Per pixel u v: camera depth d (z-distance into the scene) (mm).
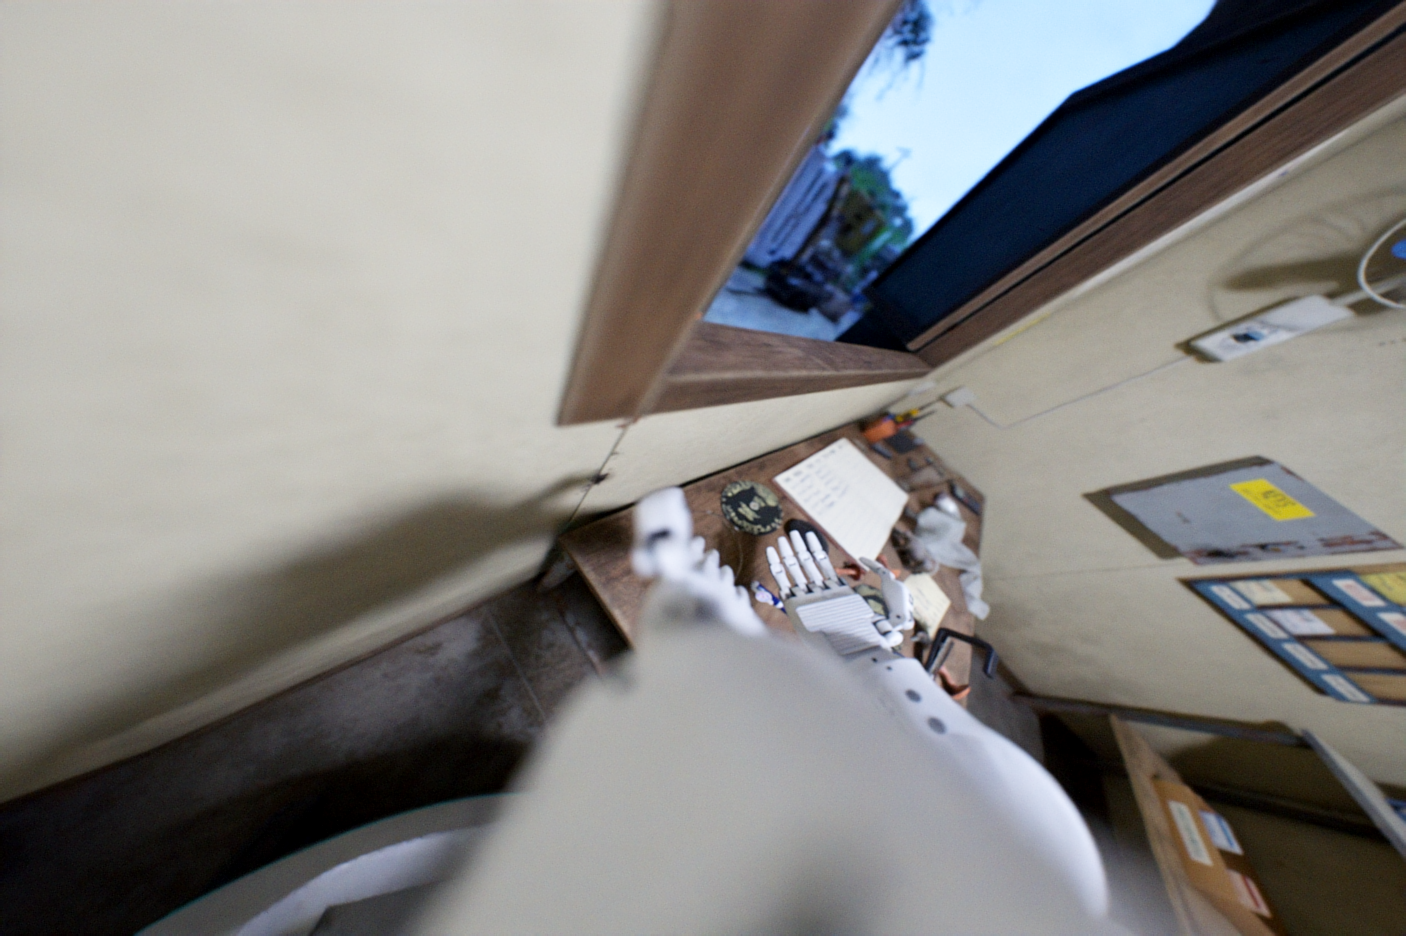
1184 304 846
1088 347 985
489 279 72
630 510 406
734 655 61
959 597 658
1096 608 1217
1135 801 1232
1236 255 774
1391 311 684
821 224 3868
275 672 362
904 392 1048
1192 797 991
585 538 354
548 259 74
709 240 87
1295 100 712
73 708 182
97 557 91
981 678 1486
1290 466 833
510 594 810
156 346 55
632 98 54
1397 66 365
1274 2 482
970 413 1248
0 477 62
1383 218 656
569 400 127
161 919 324
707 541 434
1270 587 923
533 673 733
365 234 55
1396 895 847
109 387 57
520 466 169
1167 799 1012
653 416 194
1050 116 861
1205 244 795
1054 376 1057
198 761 483
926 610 572
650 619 92
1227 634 1019
